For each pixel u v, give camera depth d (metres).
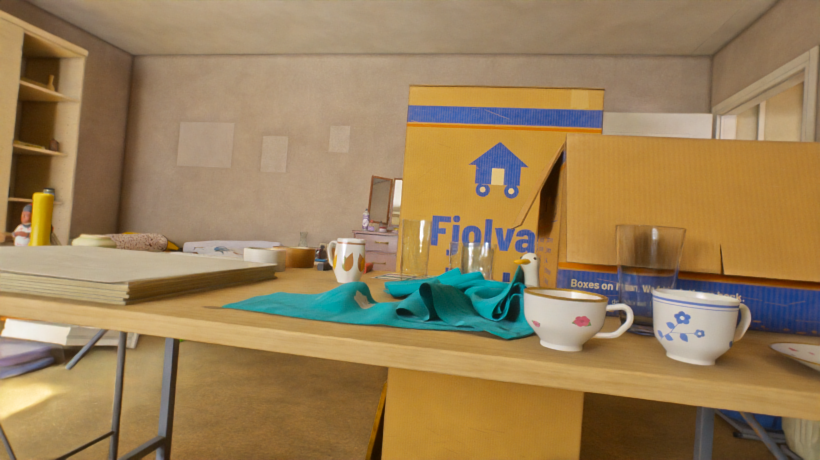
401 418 1.333
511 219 1.294
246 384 2.246
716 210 0.635
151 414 1.827
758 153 0.649
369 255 3.485
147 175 4.400
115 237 3.248
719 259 0.614
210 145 4.285
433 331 0.493
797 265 0.596
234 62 4.267
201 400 2.006
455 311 0.559
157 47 4.215
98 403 1.893
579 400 1.244
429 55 3.925
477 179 1.314
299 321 0.493
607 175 0.673
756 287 0.649
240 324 0.457
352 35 3.657
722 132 3.326
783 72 2.584
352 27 3.510
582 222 0.659
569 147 0.697
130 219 4.419
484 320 0.535
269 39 3.853
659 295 0.448
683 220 0.638
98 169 4.177
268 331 0.447
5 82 2.822
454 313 0.550
